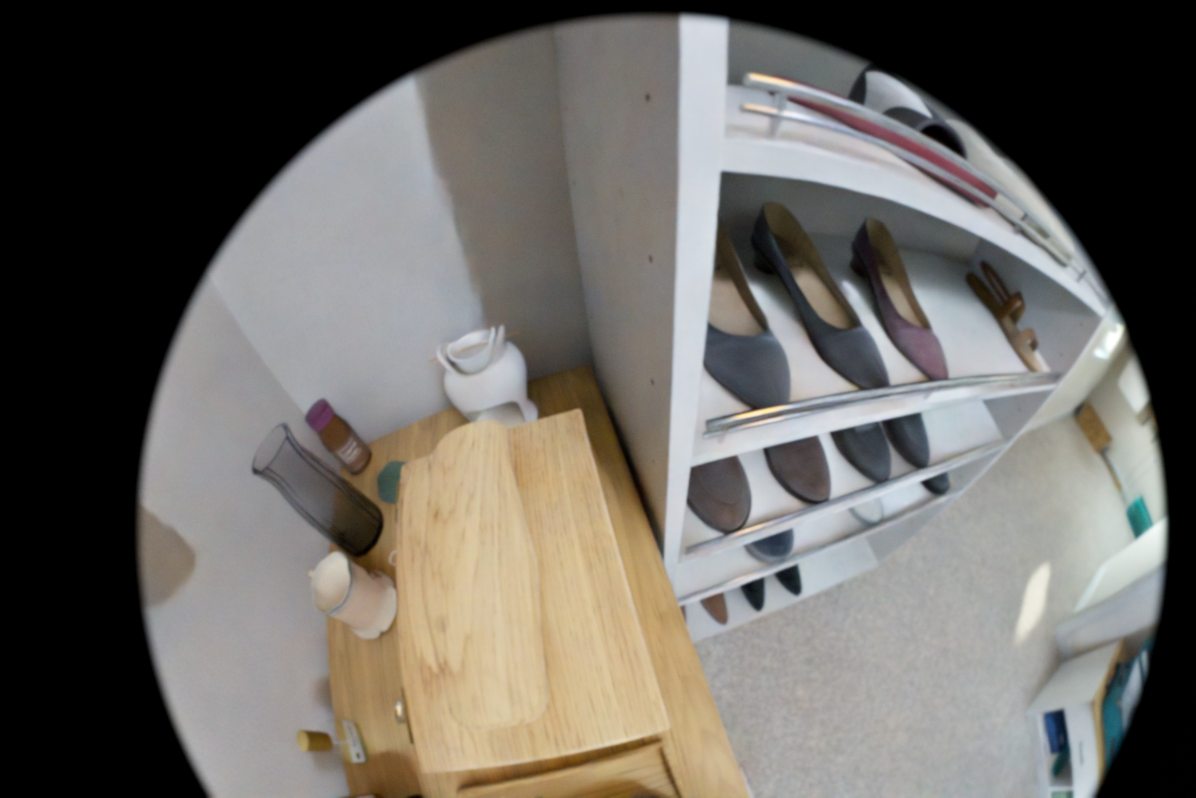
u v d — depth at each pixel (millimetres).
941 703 1107
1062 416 1901
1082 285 186
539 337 504
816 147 105
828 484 515
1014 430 581
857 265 390
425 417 543
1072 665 956
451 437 276
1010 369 389
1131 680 503
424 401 516
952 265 475
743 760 1085
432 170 229
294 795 200
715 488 497
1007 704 1052
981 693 1098
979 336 401
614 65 88
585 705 232
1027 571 1324
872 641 1242
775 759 1080
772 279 378
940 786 951
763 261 365
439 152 212
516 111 202
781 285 375
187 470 164
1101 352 1055
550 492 302
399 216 260
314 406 369
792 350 342
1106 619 791
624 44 67
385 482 405
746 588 1219
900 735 1073
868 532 777
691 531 521
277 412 339
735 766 318
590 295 410
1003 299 390
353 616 316
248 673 214
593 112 147
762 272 381
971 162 131
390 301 351
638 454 420
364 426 496
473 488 253
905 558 1384
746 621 1217
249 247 154
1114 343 956
